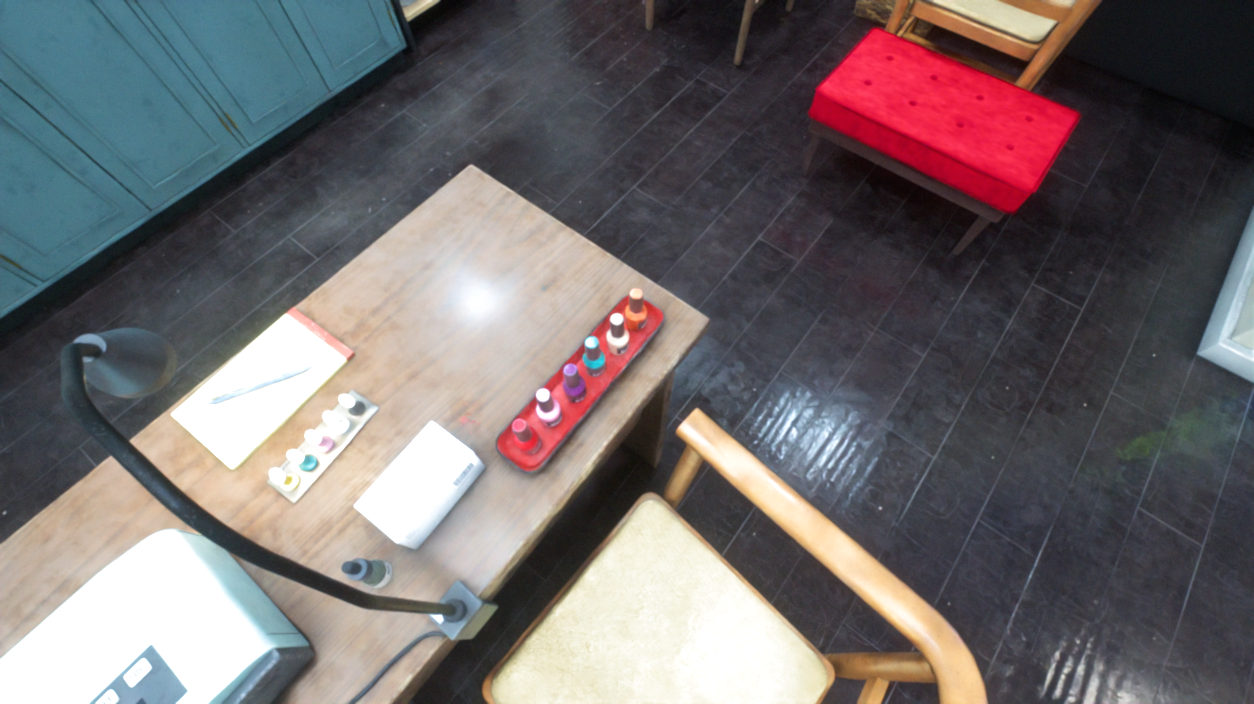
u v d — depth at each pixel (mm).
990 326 1664
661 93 2131
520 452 714
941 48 1919
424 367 775
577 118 2073
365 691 598
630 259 1784
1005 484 1453
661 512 990
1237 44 1893
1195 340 1638
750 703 860
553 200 1896
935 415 1539
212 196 1914
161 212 1825
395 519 622
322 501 693
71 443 1521
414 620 632
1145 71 2091
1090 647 1285
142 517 686
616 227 1842
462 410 746
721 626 908
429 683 1261
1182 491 1442
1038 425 1525
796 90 2133
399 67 2208
